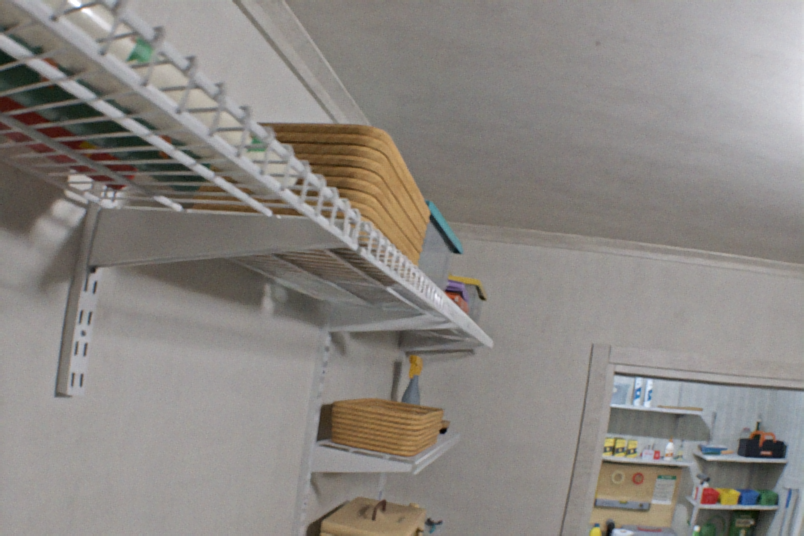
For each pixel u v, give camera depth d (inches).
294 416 42.74
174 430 27.45
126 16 6.56
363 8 29.96
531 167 51.19
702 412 124.66
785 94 27.72
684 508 130.20
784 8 20.34
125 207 20.99
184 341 27.98
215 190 22.25
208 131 9.05
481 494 70.22
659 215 57.14
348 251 23.70
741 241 59.34
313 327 44.82
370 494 66.89
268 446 38.66
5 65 8.42
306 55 35.23
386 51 34.71
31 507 17.32
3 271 16.09
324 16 31.24
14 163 15.03
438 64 35.46
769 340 63.75
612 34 27.85
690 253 67.63
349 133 21.23
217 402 31.62
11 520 16.16
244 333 34.18
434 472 72.22
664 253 68.93
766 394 129.46
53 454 18.80
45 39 7.74
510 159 50.20
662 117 35.91
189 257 19.21
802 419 109.27
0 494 15.77
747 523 120.19
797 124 30.56
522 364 71.98
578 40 29.35
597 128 40.28
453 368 74.06
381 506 54.11
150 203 24.11
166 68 10.50
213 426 31.31
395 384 71.83
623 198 54.40
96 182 17.32
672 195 50.42
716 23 23.78
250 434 35.90
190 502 29.04
